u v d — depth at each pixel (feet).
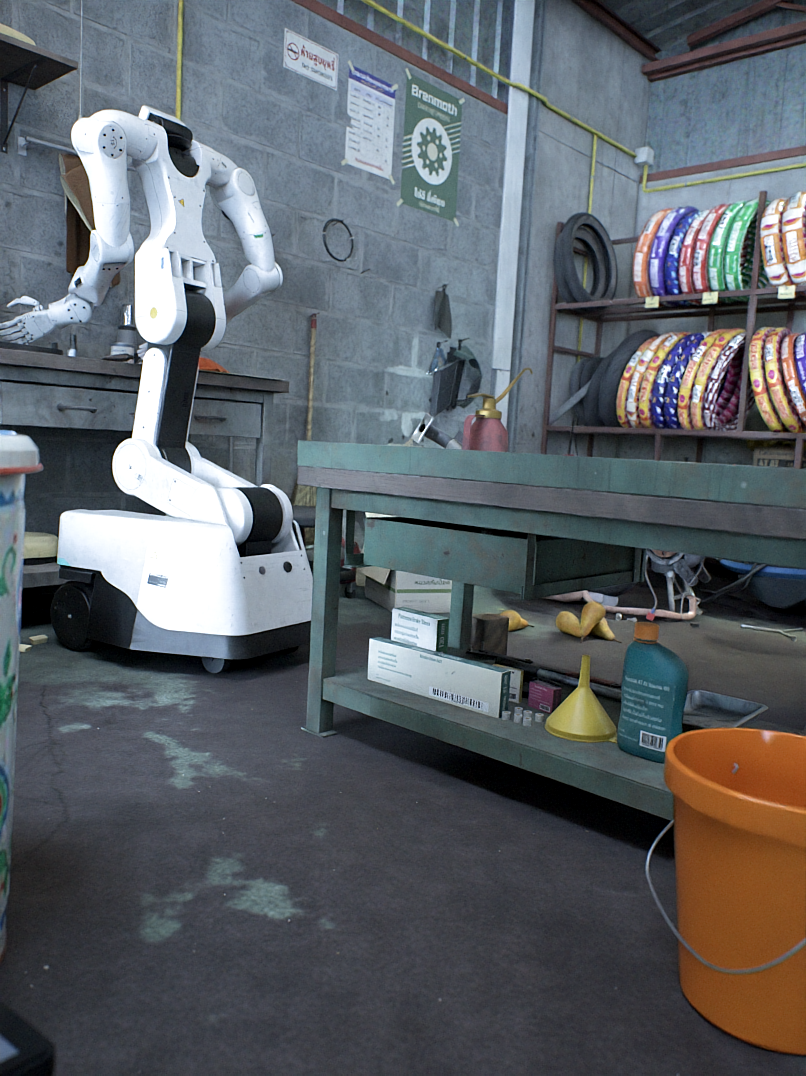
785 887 2.844
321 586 5.815
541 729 5.052
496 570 5.184
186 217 7.777
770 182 17.208
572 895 3.963
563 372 17.764
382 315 13.817
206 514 7.347
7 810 3.173
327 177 12.685
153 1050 2.826
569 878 4.119
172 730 5.859
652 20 17.748
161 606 7.146
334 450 5.576
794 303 15.527
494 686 5.219
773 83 17.260
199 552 7.150
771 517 3.755
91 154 7.142
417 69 13.778
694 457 18.506
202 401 9.397
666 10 17.440
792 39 16.827
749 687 7.802
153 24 10.467
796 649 9.522
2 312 9.575
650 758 4.619
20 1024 2.059
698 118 18.305
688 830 3.099
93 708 6.228
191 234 7.825
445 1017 3.068
